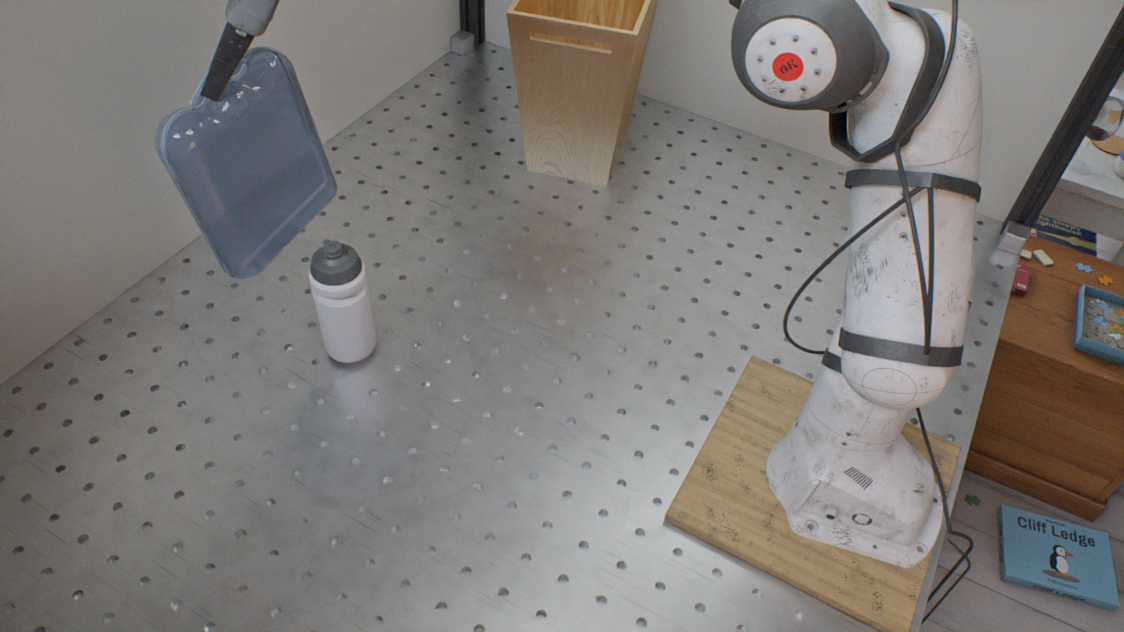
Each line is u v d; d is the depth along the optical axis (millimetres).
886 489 988
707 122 1687
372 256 1369
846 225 1487
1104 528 2034
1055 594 1903
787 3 614
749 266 1399
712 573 1031
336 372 1200
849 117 736
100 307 1256
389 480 1095
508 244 1407
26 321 1150
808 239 1455
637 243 1424
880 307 775
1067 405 1878
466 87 1729
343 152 1557
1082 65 1292
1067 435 1929
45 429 1108
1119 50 1226
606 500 1080
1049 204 2128
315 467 1091
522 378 1211
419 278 1340
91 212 1175
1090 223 2108
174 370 1187
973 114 687
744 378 1211
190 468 1080
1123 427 1844
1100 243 2788
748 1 645
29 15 987
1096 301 1906
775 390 1199
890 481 988
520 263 1376
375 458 1105
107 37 1090
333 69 1511
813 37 614
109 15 1080
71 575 972
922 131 684
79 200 1150
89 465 1074
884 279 771
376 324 1268
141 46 1141
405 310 1290
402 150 1570
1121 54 1221
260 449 1105
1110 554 1953
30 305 1146
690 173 1567
